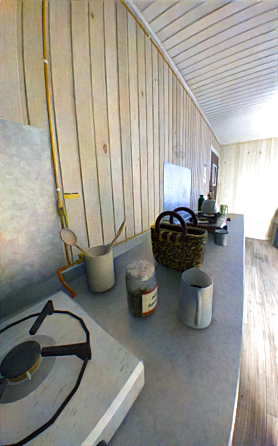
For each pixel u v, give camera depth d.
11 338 0.270
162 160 1.131
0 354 0.238
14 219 0.414
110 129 0.683
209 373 0.268
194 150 1.786
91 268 0.493
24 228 0.437
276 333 1.113
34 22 0.384
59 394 0.189
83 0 0.488
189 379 0.261
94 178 0.639
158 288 0.530
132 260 0.744
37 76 0.419
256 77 1.259
